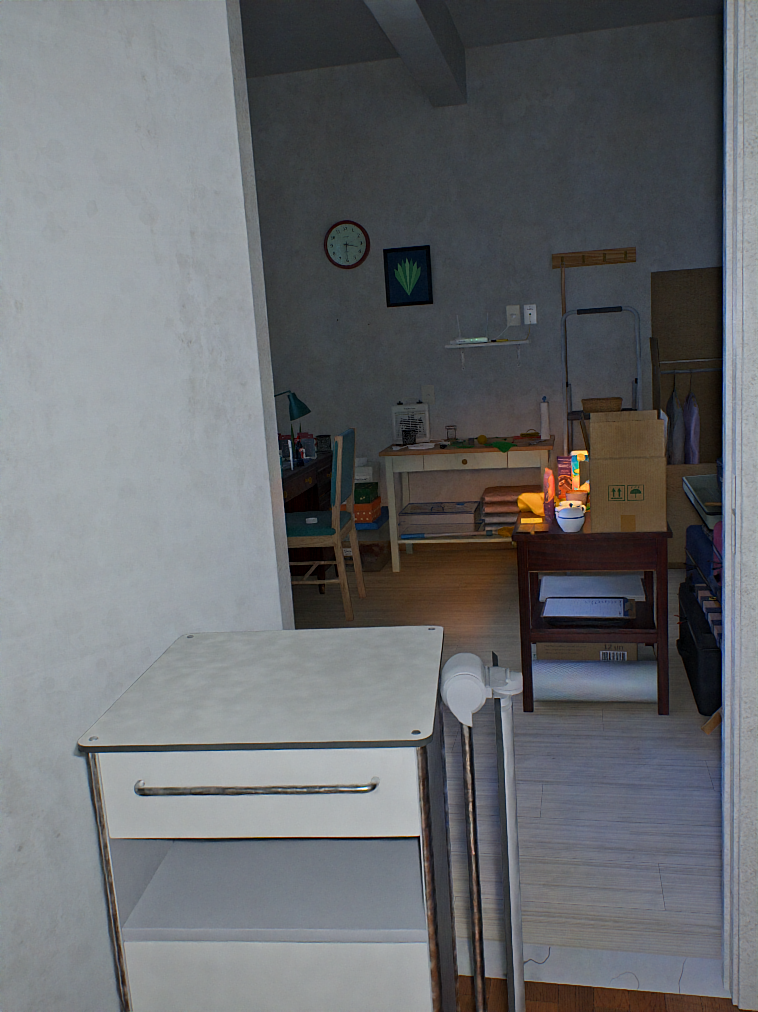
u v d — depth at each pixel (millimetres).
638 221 5182
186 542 1621
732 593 1664
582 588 3550
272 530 1771
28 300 1371
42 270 1384
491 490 5358
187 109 1555
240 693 1260
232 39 1690
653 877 2222
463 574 5169
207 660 1404
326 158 5477
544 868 2290
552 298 5362
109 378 1483
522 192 5282
